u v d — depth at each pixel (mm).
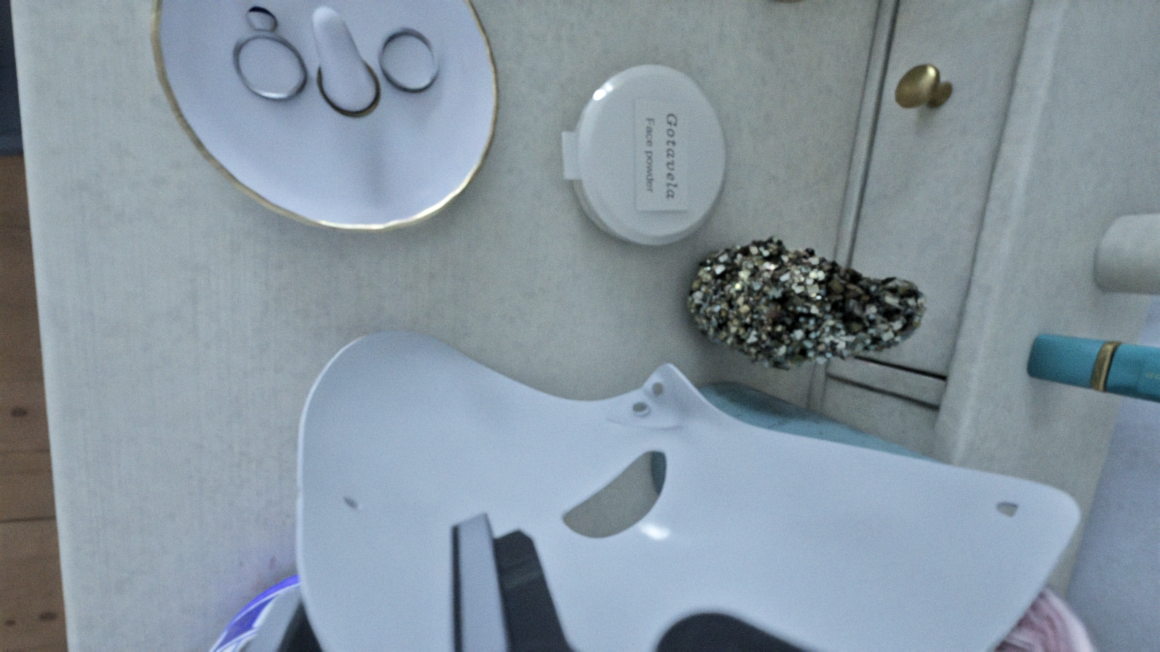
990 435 196
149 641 173
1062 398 211
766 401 209
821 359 172
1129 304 217
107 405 156
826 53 233
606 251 210
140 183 148
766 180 234
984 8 194
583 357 215
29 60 135
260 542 180
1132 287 194
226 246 159
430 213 163
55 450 153
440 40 163
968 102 199
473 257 189
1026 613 87
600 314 214
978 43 196
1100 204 194
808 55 229
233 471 173
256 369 169
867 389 238
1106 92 181
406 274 181
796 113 233
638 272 217
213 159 139
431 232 182
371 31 158
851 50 238
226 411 168
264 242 163
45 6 134
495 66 162
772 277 174
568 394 216
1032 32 172
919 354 214
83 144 142
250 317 166
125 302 152
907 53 224
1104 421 229
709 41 209
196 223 155
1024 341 192
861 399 241
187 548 172
